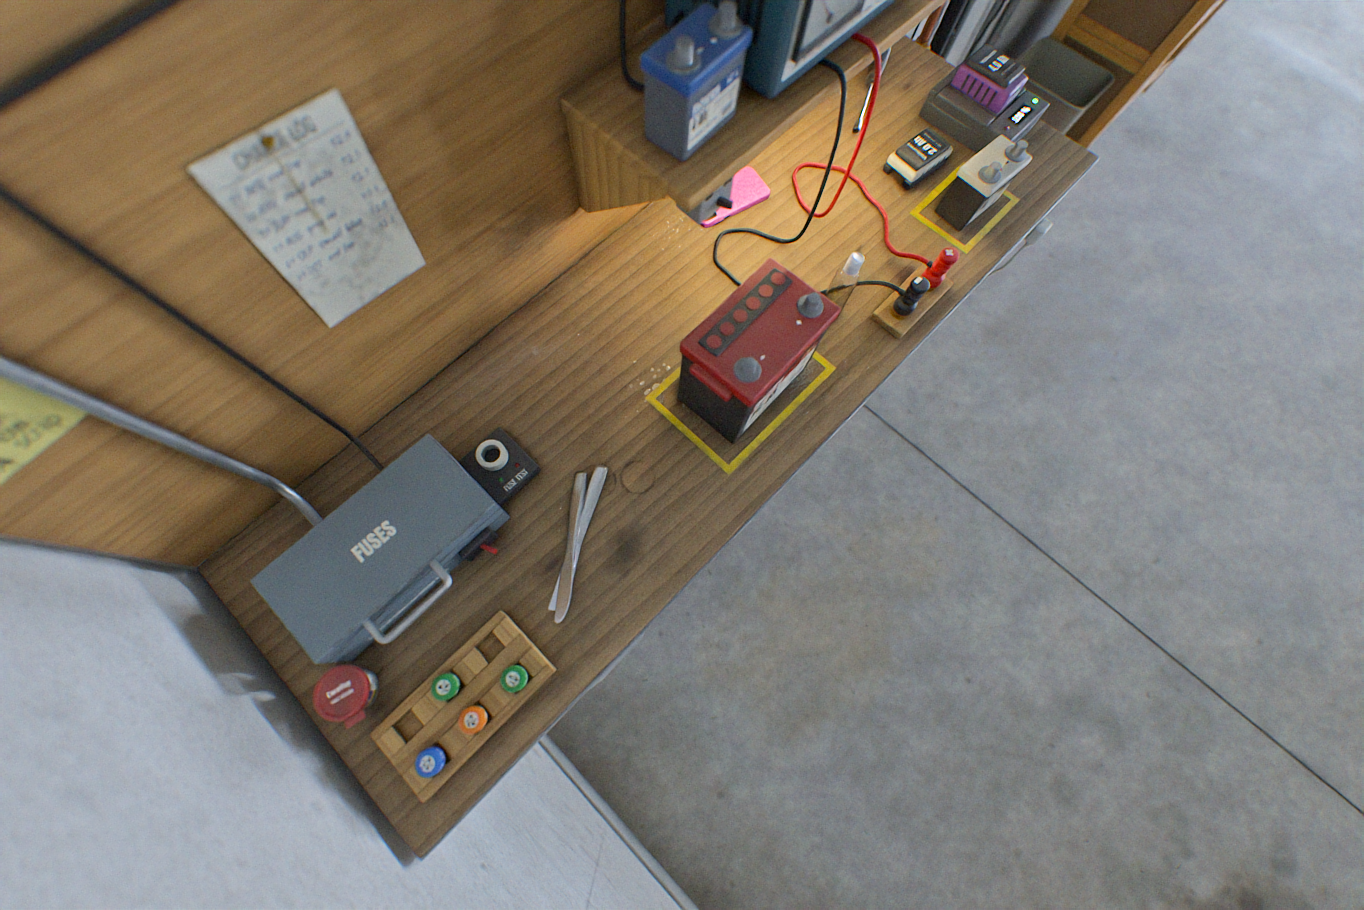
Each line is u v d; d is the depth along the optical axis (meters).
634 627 0.717
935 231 0.908
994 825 1.445
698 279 0.880
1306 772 1.488
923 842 1.432
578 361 0.834
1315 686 1.554
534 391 0.818
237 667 0.676
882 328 0.855
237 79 0.407
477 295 0.767
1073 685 1.551
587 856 1.100
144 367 0.503
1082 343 1.884
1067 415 1.802
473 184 0.629
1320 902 1.398
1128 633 1.595
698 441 0.793
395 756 0.651
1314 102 2.229
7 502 0.498
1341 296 1.949
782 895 1.395
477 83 0.547
